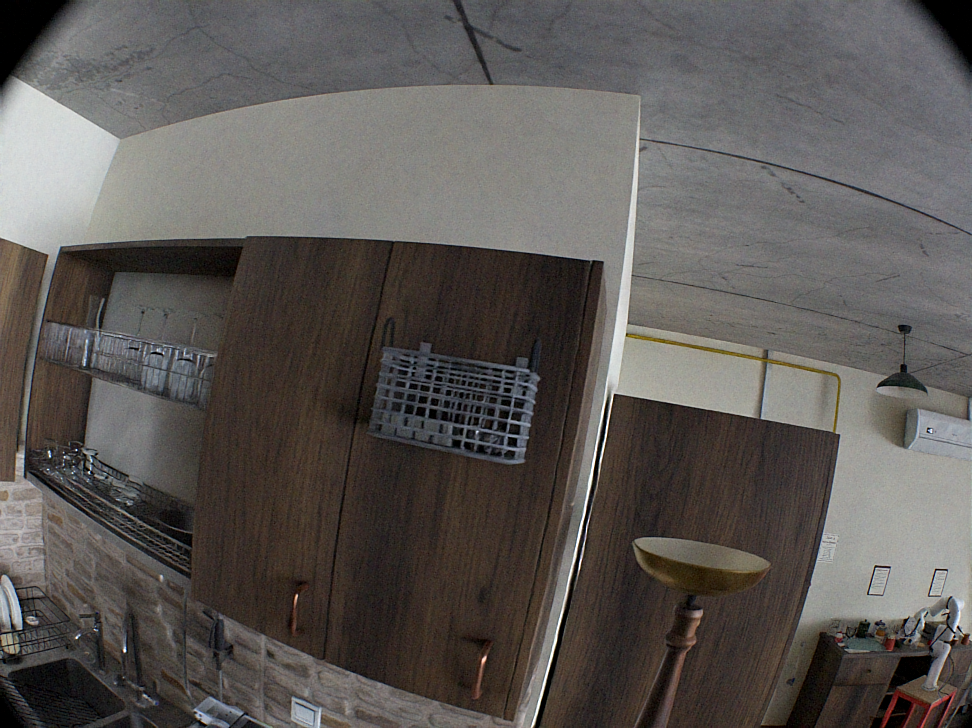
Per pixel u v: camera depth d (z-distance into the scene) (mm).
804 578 1068
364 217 1223
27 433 1117
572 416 766
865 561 2999
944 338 1974
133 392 1326
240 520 871
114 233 1469
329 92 1295
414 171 1207
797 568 1076
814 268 1812
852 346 2676
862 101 803
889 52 610
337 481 835
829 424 3181
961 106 612
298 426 860
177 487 1253
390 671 785
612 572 1176
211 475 894
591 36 926
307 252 891
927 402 2984
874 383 3117
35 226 1261
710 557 904
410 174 1209
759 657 1069
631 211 1218
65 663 1124
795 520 1091
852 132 930
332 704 1112
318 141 1285
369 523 816
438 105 1216
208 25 924
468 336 810
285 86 1260
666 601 1141
